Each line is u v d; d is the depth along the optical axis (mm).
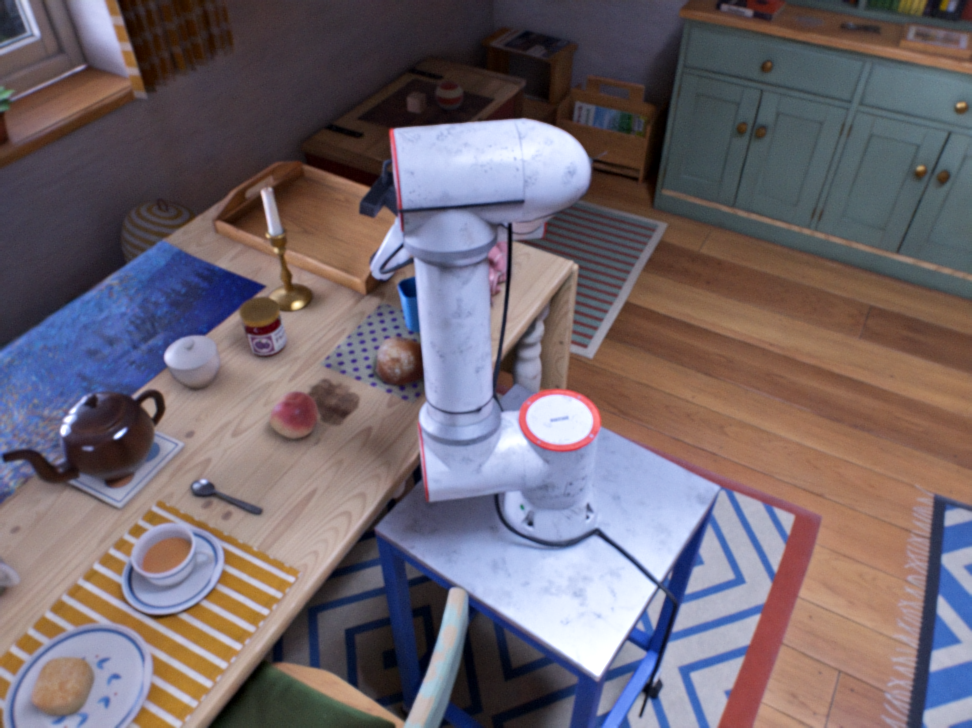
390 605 1415
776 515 2176
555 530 1210
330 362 1526
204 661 1098
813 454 2337
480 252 932
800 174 2875
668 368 2597
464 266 944
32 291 2033
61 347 1558
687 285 2907
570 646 1114
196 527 1255
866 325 2746
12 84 2004
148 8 1918
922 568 2064
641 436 2389
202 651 1108
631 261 3004
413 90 2980
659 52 3309
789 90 2707
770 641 1916
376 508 1297
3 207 1888
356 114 2847
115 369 1514
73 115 1955
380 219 1859
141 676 1069
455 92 2795
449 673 943
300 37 2561
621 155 3350
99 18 2023
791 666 1877
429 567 1215
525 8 3490
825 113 2694
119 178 2145
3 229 1907
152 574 1117
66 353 1546
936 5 2555
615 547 1225
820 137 2751
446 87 2791
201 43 2067
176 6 1977
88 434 1237
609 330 2732
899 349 2658
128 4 1852
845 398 2498
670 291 2882
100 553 1225
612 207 3276
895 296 2858
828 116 2694
